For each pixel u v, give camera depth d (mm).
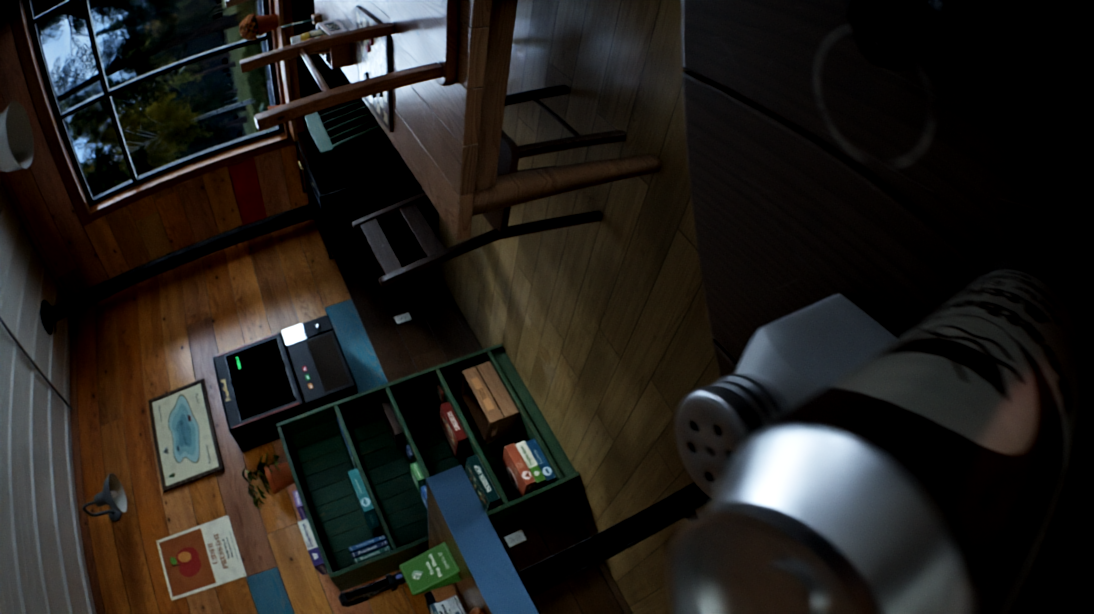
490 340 3845
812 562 58
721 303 273
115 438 3418
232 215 4210
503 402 3454
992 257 120
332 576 2785
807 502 66
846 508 61
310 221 4651
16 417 2538
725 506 76
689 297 1829
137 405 3576
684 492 1787
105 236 3631
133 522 3121
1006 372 67
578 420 2998
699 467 179
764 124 199
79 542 2902
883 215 162
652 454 2404
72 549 2783
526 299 3080
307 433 3427
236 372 3444
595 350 2575
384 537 3054
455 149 1294
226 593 2979
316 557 2875
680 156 1593
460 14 991
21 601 1908
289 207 4453
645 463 2486
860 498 60
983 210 117
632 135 1761
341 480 3439
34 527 2373
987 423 60
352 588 3096
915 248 153
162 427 3487
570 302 2635
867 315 184
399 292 4278
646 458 2464
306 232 4574
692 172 255
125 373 3705
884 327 180
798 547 60
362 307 4176
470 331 4129
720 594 89
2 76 2007
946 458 56
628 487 2712
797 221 206
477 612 1306
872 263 176
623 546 1677
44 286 3409
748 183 224
